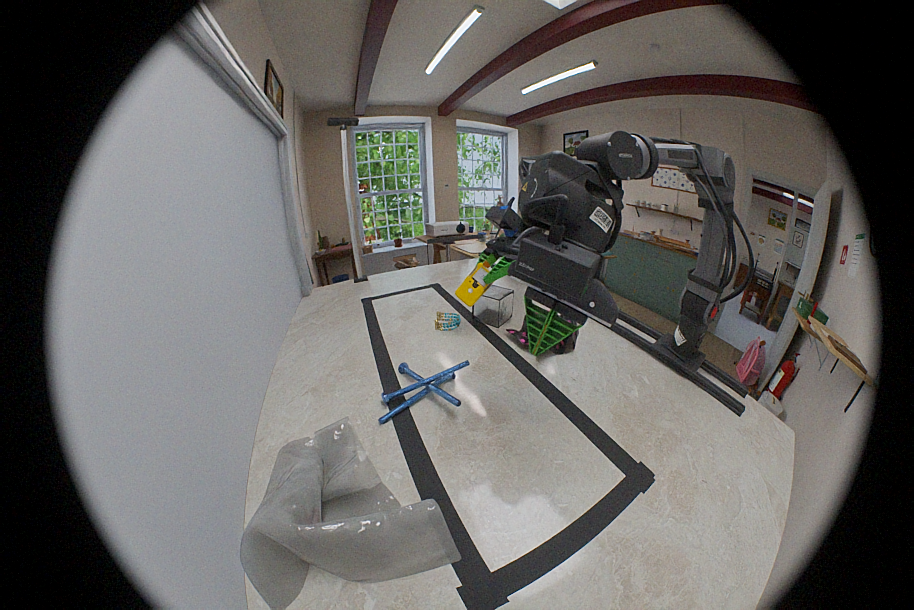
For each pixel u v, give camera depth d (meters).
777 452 0.147
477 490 0.247
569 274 0.179
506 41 1.140
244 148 0.315
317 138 2.370
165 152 0.090
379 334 0.568
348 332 0.580
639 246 2.511
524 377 0.424
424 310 0.677
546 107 2.495
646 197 2.458
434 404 0.375
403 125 3.060
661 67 0.849
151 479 0.061
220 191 0.253
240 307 0.339
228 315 0.291
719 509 0.139
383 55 1.268
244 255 0.370
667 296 2.316
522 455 0.287
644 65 0.942
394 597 0.131
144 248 0.097
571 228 0.223
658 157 0.172
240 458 0.220
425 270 1.032
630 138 0.159
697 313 0.346
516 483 0.252
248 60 0.423
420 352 0.501
